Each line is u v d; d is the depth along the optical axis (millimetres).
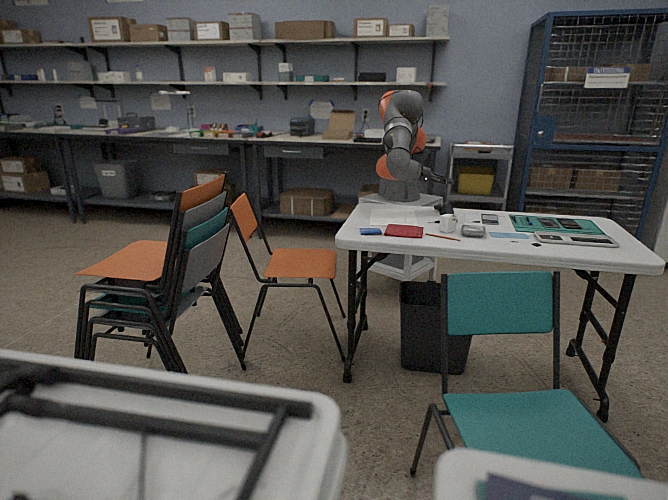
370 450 1677
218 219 1704
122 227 4296
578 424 1187
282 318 2626
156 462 678
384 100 2225
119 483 637
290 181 4442
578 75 3076
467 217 2057
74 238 3982
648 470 1599
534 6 3467
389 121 2157
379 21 3527
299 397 796
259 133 3713
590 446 1116
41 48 4576
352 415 1854
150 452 691
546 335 2460
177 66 4304
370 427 1790
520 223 1967
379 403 1925
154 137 3829
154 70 4373
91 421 740
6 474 652
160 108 4496
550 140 3164
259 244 3852
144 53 4337
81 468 663
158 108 4501
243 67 4158
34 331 2478
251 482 614
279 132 4227
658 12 2772
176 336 2433
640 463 1628
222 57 4172
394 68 3856
